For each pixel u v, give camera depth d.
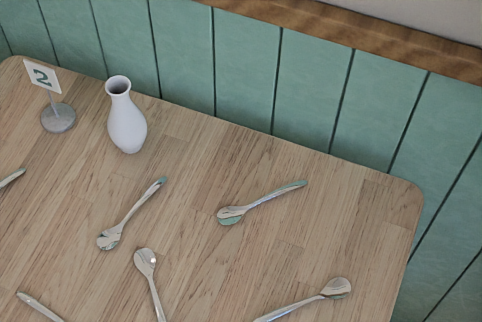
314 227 0.875
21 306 0.827
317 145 0.988
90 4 0.916
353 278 0.841
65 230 0.876
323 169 0.917
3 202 0.897
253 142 0.939
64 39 1.008
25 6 0.973
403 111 0.849
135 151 0.925
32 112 0.967
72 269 0.850
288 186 0.894
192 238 0.869
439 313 1.310
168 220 0.882
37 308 0.815
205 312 0.821
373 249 0.860
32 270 0.849
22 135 0.948
